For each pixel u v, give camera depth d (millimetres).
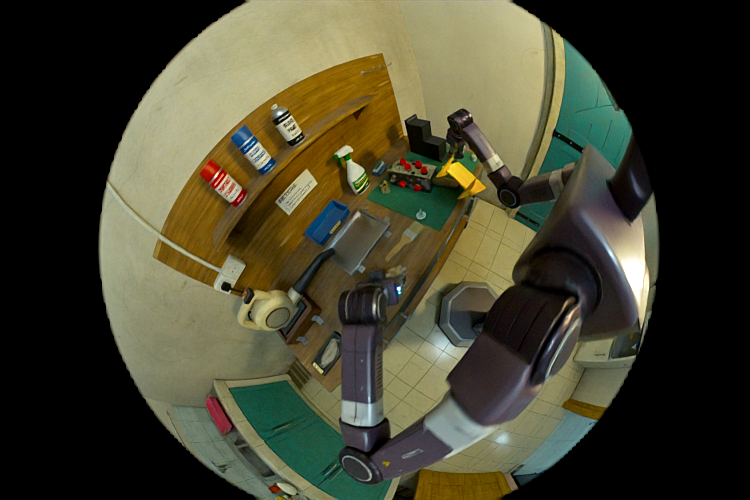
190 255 377
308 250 837
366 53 499
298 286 598
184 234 344
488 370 110
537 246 156
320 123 551
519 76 402
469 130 419
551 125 490
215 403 425
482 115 869
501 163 433
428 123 748
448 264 1446
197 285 452
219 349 608
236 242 562
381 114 832
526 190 378
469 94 780
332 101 577
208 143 304
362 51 477
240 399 605
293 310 590
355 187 851
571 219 89
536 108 509
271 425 576
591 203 71
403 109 960
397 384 1103
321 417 996
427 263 650
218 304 571
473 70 582
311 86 460
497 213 1510
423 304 1358
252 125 395
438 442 92
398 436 123
